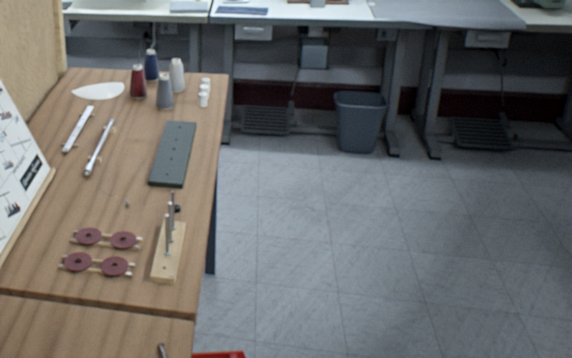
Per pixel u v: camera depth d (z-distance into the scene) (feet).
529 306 7.628
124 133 6.311
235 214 9.628
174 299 4.148
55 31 7.731
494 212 9.361
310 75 12.574
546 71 11.201
